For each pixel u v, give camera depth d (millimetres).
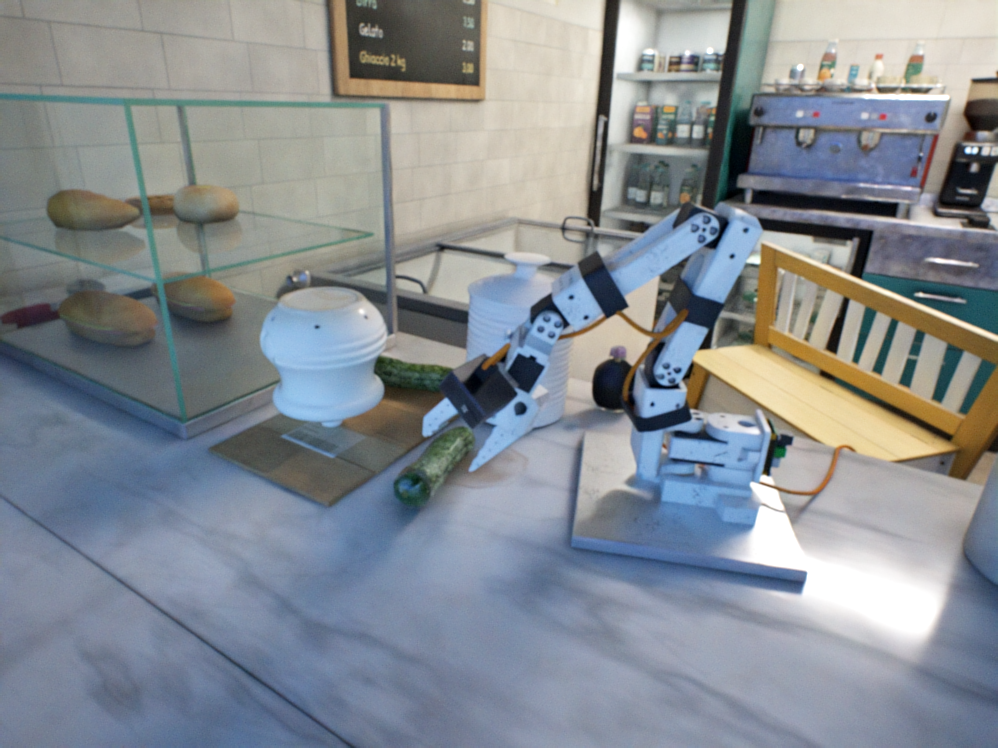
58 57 1069
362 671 393
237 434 655
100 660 396
